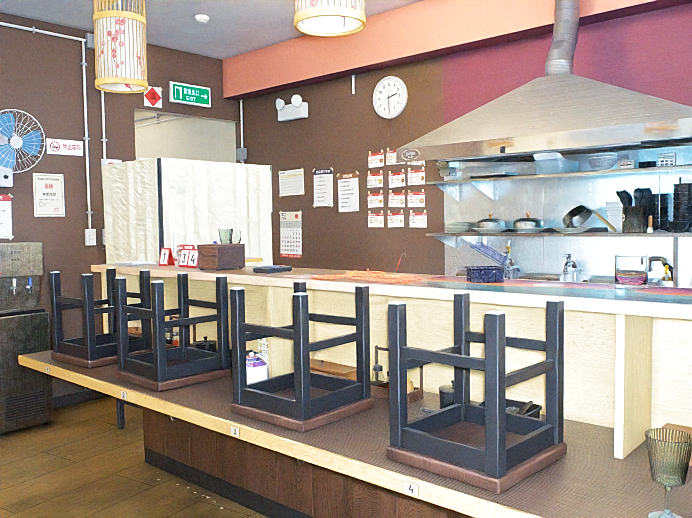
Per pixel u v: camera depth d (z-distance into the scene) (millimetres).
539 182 3946
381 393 2182
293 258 5450
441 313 2197
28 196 4467
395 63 4547
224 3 4227
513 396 2032
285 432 1840
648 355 1718
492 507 1350
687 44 3356
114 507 2996
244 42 5153
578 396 1890
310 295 2594
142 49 2658
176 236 3766
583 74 3731
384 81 4678
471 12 4009
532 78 3941
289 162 5419
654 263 3525
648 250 3543
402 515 2357
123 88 2778
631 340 1609
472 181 3922
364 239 4913
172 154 6566
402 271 4688
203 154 6215
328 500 2610
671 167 3168
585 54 3716
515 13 3813
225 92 5674
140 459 3610
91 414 4488
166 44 5165
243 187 4149
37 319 4179
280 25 4725
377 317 2387
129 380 2447
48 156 4564
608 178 3667
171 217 3745
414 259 4610
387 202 4746
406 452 1575
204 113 5554
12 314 4065
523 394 2008
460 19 4064
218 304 2509
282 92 5430
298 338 1828
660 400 1737
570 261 3716
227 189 4046
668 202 3387
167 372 2342
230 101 5760
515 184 4054
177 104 5350
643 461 1569
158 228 3728
